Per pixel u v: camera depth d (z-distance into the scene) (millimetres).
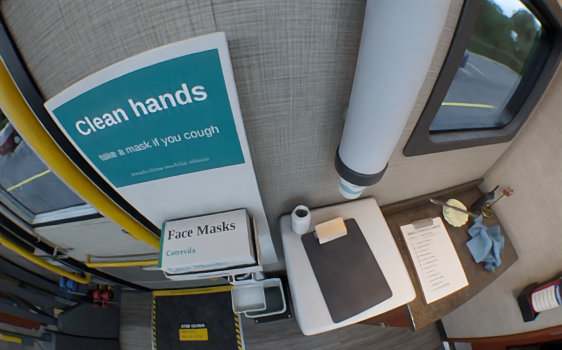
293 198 512
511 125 472
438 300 501
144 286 1237
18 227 354
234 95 207
